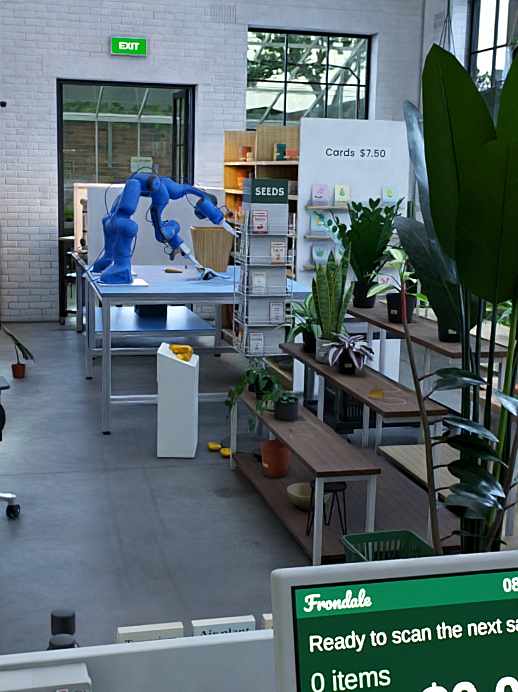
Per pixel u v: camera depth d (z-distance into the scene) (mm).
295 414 4395
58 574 3750
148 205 7858
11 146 9518
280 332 5395
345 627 765
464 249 2806
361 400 3915
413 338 4049
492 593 798
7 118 9464
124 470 5063
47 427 5868
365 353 4311
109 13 9531
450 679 780
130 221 5868
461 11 9681
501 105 2746
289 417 4380
